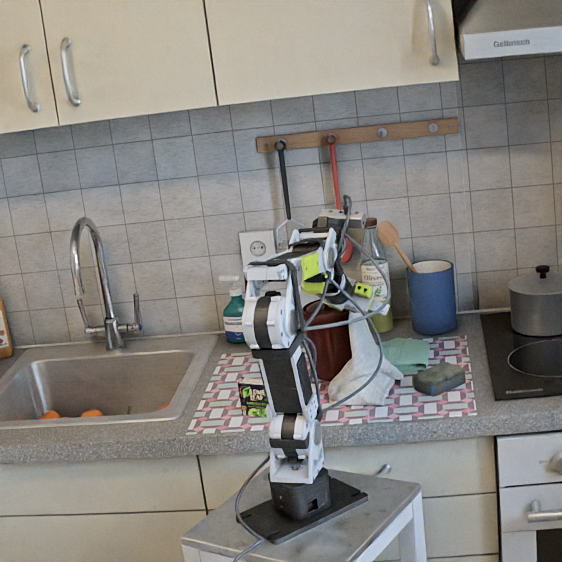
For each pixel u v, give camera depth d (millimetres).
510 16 1932
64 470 2197
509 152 2449
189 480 2165
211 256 2619
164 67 2170
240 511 1896
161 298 2669
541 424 1988
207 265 2628
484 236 2516
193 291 2653
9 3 2169
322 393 2212
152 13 2140
